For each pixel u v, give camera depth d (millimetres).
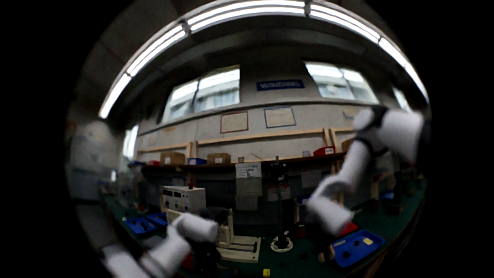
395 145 79
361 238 247
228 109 1189
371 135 159
